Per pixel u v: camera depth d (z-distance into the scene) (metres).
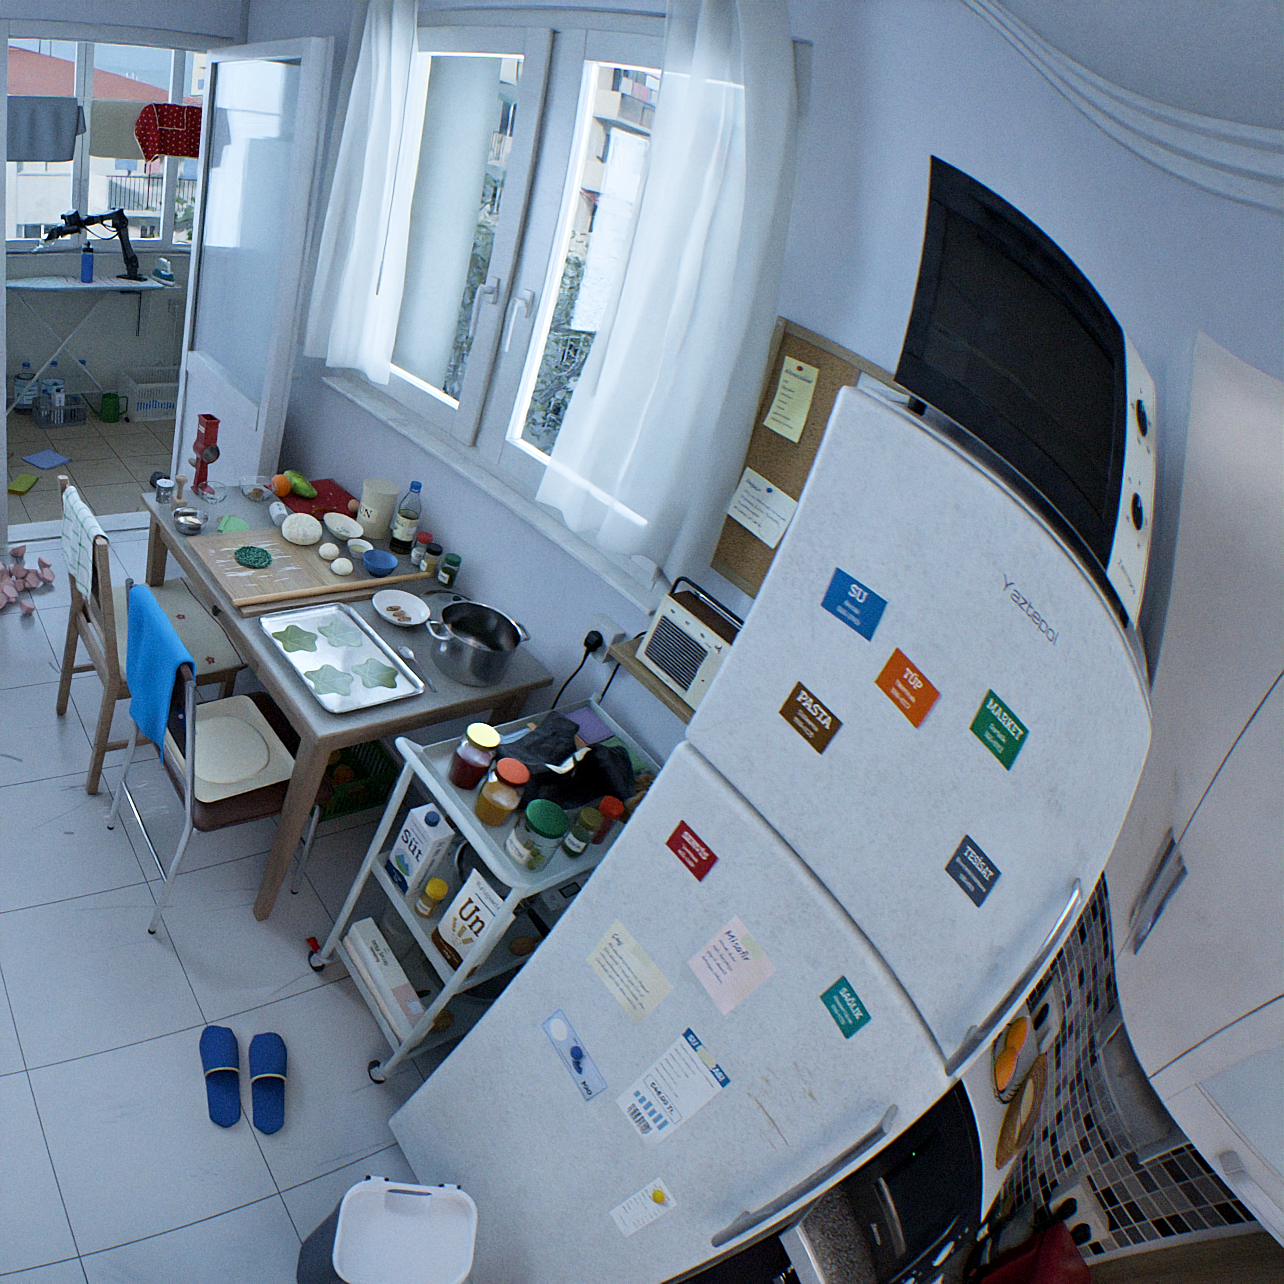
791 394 1.019
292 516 2.134
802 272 0.942
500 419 1.802
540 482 1.703
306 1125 1.501
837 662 0.565
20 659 2.881
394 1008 1.541
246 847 2.190
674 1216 0.682
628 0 1.091
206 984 1.817
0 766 2.427
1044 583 0.305
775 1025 0.604
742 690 0.686
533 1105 1.011
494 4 1.446
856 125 0.719
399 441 2.209
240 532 2.165
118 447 4.569
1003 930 0.310
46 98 3.646
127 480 4.194
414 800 2.316
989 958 0.320
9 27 2.376
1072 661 0.262
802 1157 0.505
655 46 1.086
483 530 1.913
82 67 3.976
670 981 0.774
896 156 0.661
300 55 1.998
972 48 0.301
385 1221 1.057
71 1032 1.699
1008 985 0.273
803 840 0.602
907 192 0.668
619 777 1.217
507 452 1.797
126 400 4.896
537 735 1.397
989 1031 0.259
